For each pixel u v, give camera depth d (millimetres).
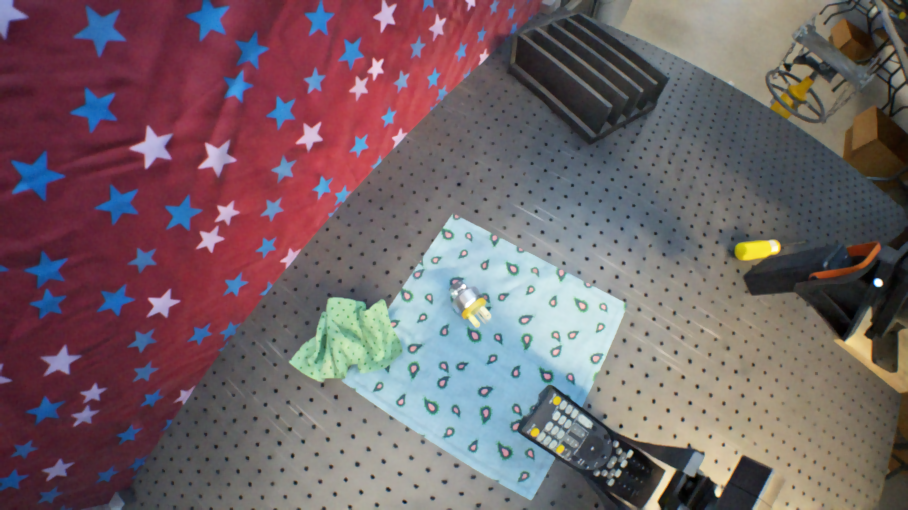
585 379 407
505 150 551
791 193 503
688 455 222
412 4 391
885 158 1315
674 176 519
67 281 204
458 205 508
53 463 228
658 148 541
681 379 400
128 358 292
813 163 529
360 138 469
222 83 254
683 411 384
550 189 522
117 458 318
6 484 174
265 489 364
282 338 440
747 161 530
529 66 570
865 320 389
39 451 210
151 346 317
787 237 470
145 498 348
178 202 276
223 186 315
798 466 338
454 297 433
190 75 224
